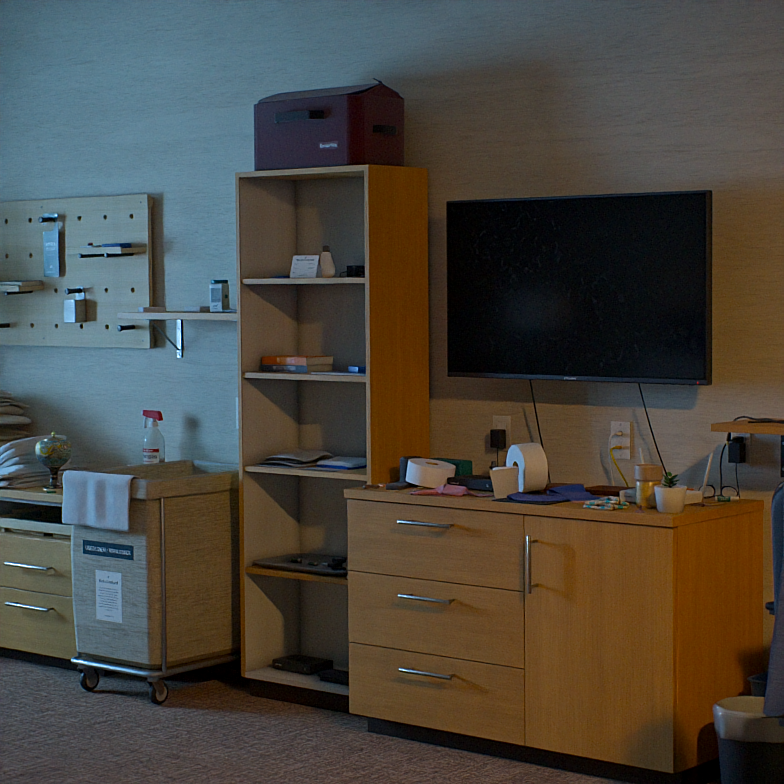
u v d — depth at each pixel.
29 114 7.661
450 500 5.690
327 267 6.450
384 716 5.914
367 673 5.951
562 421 6.049
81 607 6.621
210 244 7.032
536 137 6.061
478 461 6.274
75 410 7.568
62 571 6.954
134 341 7.266
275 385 6.643
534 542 5.488
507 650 5.592
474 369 6.081
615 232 5.711
